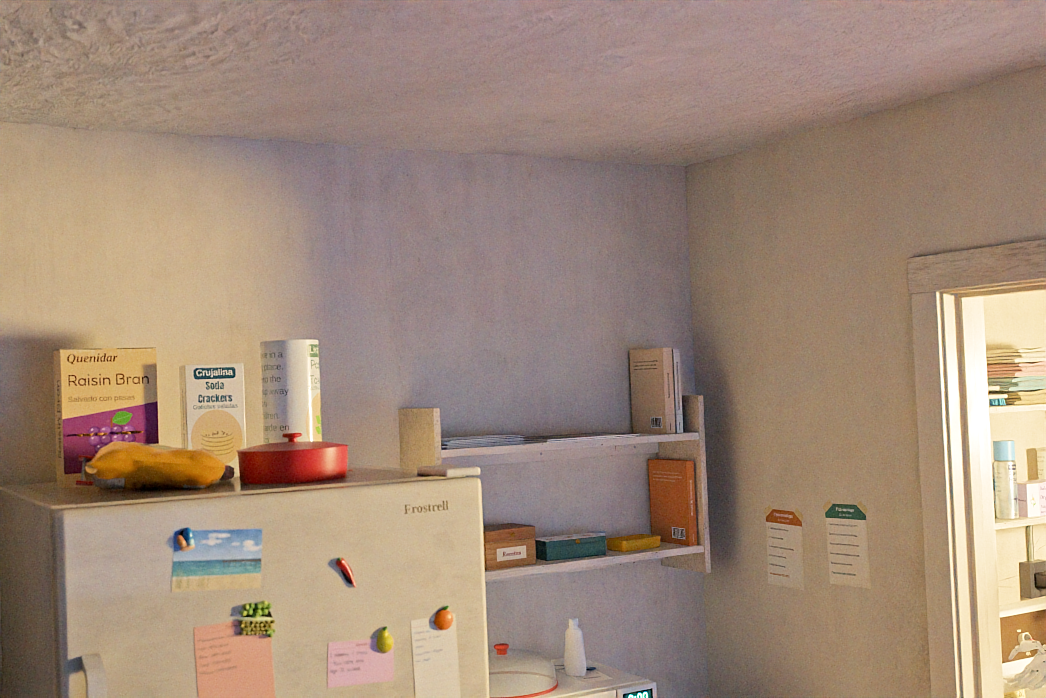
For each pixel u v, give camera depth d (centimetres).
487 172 327.1
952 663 276.0
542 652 328.6
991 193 266.3
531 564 309.0
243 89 247.8
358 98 259.4
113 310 278.4
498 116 281.2
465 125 289.7
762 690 334.5
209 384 256.7
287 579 213.9
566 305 337.2
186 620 205.1
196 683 205.4
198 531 206.7
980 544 278.7
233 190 293.2
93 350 249.7
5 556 250.4
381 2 195.5
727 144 328.6
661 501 341.6
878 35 227.4
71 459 246.3
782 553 326.3
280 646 212.7
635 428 343.3
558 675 301.5
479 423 322.5
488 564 302.2
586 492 337.6
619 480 343.0
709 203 349.9
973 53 241.9
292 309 299.0
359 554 220.5
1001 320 422.5
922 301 281.3
